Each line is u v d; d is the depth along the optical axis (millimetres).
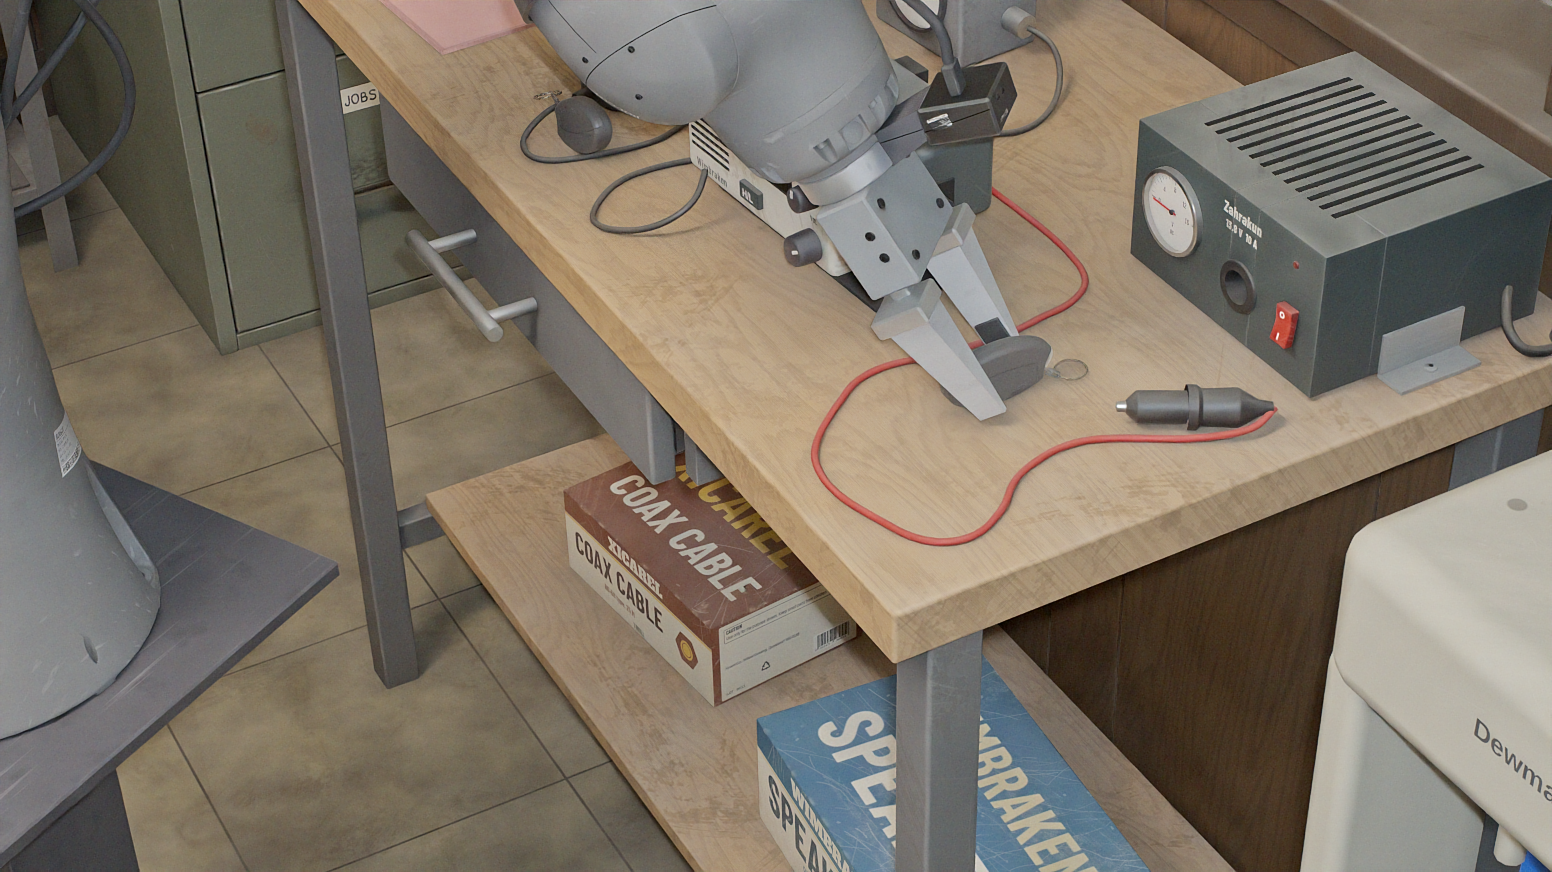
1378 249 1513
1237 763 2164
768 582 2309
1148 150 1623
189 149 2956
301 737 2598
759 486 1522
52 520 1570
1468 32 1654
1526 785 1205
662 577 2317
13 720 1575
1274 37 1792
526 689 2647
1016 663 2354
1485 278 1575
